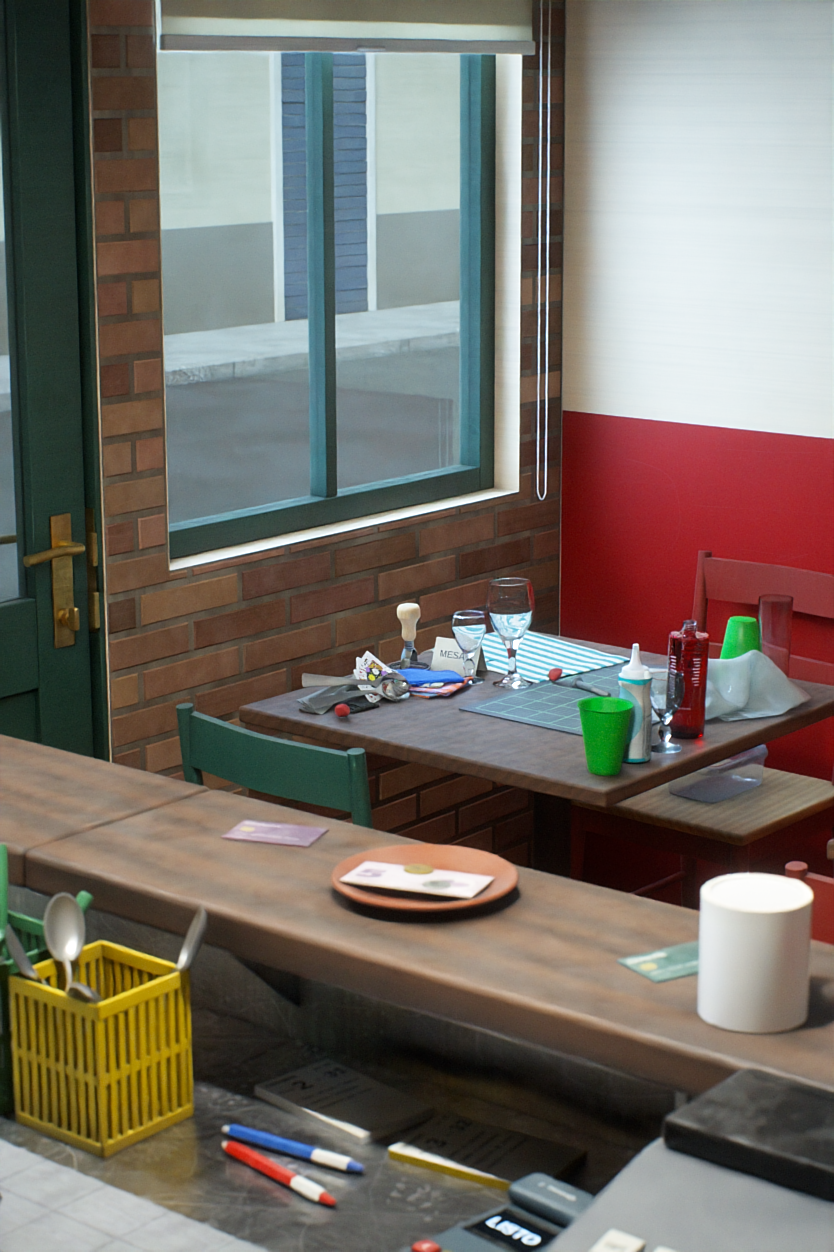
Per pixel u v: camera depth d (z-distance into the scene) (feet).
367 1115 6.479
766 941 5.561
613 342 15.456
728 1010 5.625
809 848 15.187
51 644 12.502
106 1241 5.811
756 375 14.812
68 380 12.331
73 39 12.054
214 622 13.416
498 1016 5.898
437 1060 6.733
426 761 11.916
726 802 14.149
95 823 7.239
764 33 14.339
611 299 15.405
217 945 6.512
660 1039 5.600
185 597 13.199
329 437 14.308
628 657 13.794
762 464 14.900
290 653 13.974
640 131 15.032
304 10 13.188
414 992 6.067
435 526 14.914
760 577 14.818
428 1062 6.757
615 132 15.153
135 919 6.711
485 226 15.194
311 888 6.647
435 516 14.889
